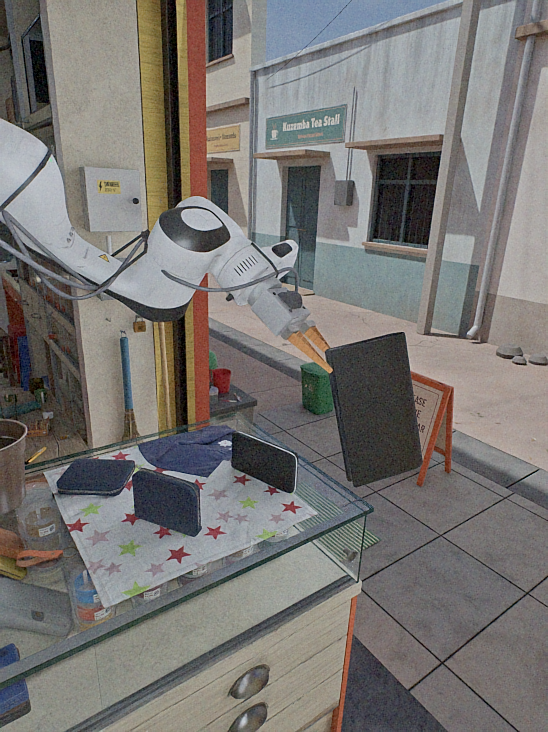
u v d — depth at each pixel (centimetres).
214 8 939.2
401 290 676.0
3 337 388.5
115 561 87.4
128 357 217.6
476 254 574.5
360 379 72.0
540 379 468.2
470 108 550.2
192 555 89.5
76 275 65.9
